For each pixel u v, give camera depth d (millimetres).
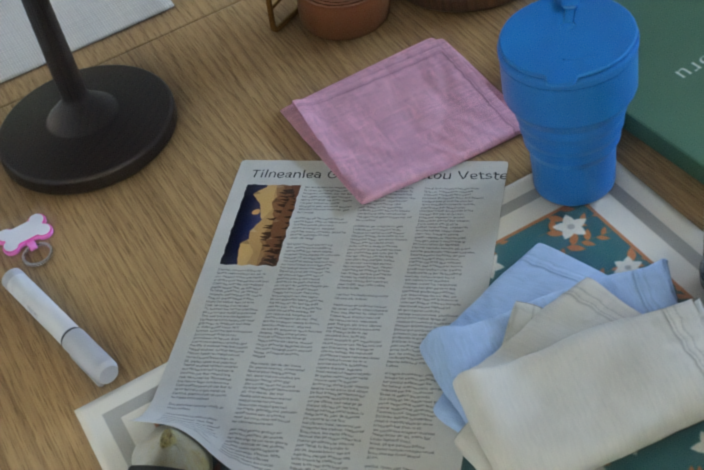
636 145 920
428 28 1066
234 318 868
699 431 739
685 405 732
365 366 817
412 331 830
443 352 785
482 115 967
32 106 1057
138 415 823
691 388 736
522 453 716
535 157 865
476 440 738
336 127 989
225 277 899
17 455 820
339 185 946
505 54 812
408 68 1025
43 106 1051
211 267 909
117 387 845
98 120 1013
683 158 885
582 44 805
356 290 866
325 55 1066
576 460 717
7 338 896
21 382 864
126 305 898
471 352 786
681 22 982
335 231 912
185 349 856
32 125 1035
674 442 737
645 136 914
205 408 816
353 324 844
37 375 866
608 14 822
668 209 868
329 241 906
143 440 772
